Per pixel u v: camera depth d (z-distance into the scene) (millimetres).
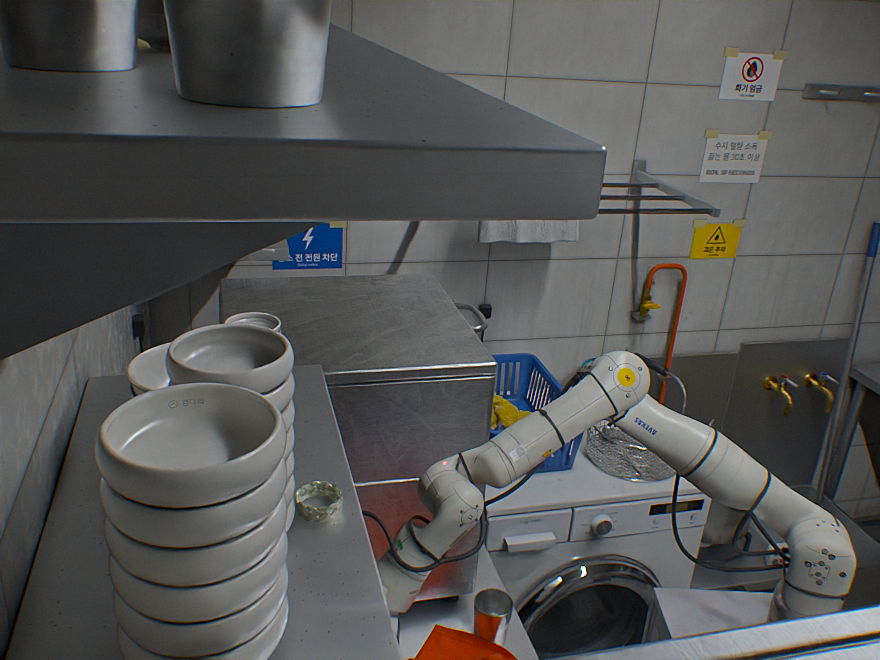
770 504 1248
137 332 1637
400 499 1376
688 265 2399
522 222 2036
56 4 346
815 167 2381
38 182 235
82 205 241
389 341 1368
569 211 286
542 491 1894
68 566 743
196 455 613
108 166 239
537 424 1157
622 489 1926
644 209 1836
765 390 2671
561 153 277
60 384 909
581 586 1924
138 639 593
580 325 2381
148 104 292
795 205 2417
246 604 598
